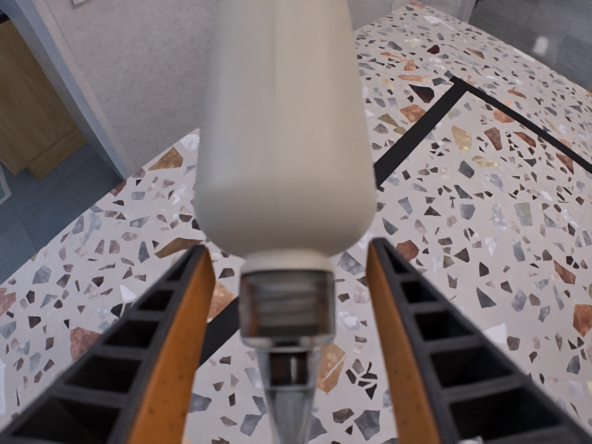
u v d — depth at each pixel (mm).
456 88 581
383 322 75
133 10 455
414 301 77
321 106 77
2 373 305
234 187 72
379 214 428
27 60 1141
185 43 579
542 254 391
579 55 2356
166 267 387
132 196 444
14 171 1370
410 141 500
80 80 458
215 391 313
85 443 53
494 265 385
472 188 451
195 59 622
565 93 605
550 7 2981
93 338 337
